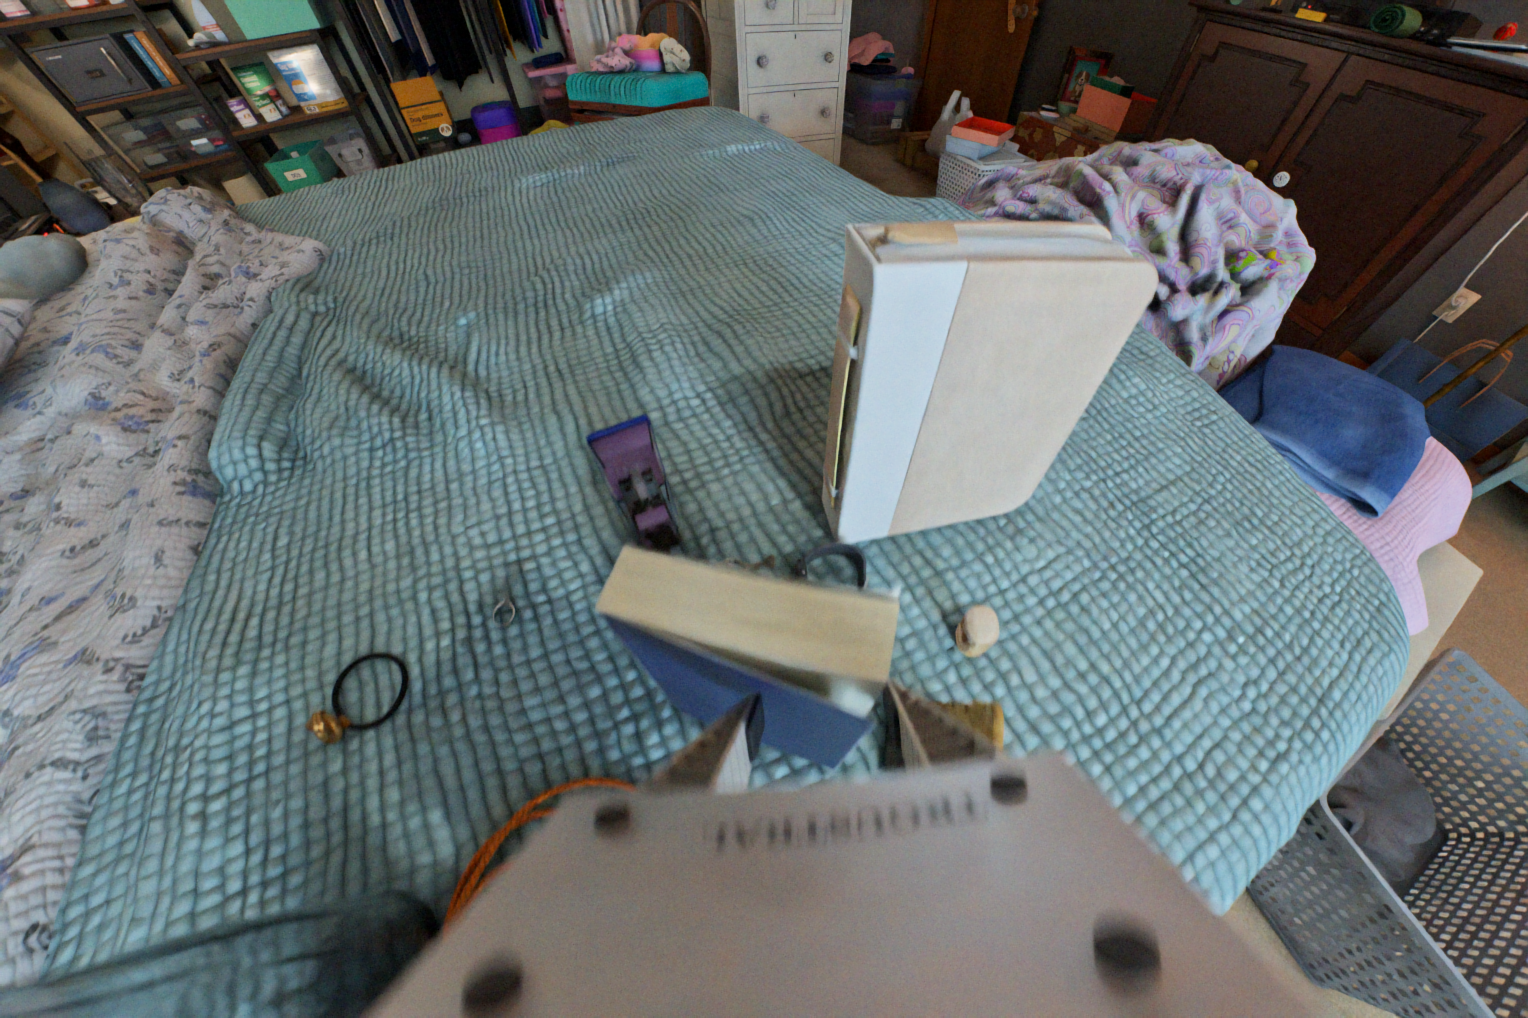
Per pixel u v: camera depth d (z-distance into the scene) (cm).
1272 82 114.8
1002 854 5.6
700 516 41.4
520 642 34.5
